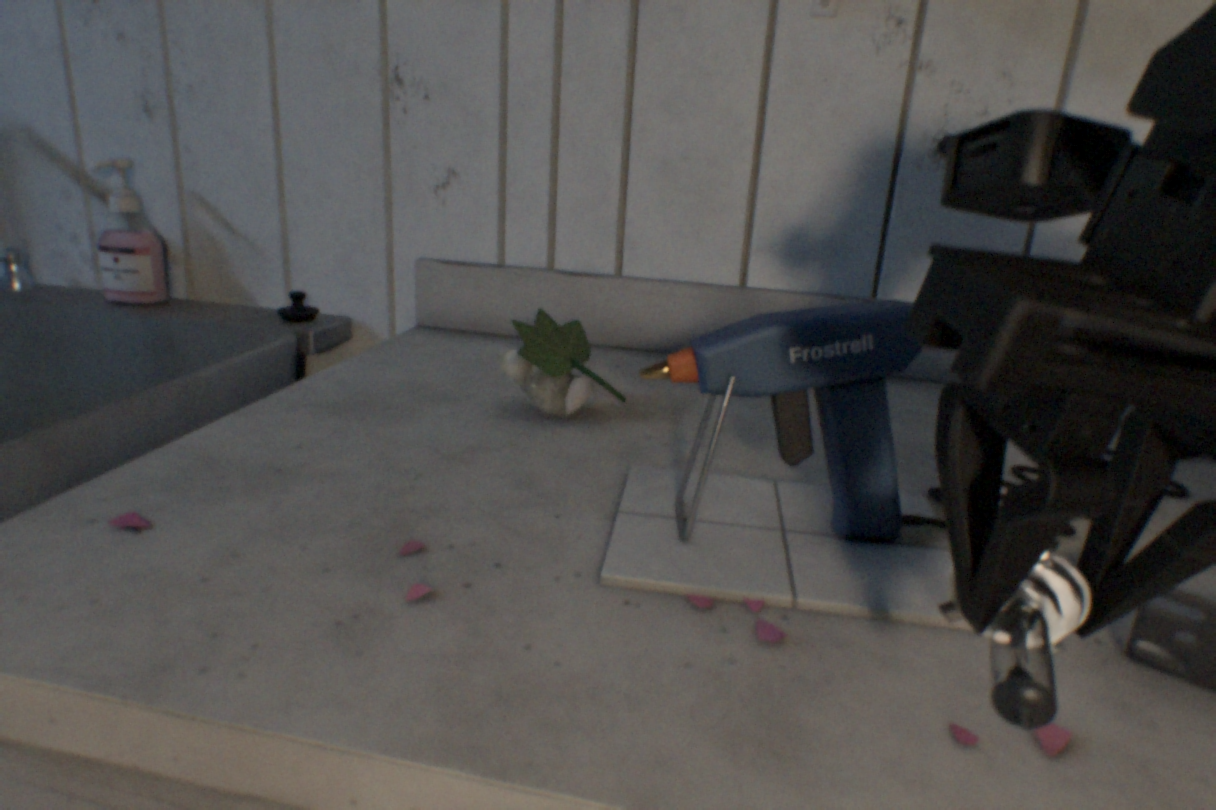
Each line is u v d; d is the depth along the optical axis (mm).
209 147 942
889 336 415
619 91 824
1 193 1023
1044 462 202
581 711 316
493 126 863
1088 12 718
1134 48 719
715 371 423
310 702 312
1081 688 348
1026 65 740
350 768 294
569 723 309
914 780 291
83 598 370
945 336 211
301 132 912
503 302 895
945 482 247
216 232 973
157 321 910
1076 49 731
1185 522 238
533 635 363
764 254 842
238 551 419
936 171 783
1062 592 254
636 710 318
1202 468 621
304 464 532
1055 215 290
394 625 364
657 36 801
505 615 377
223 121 928
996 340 187
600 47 815
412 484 511
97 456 609
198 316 916
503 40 840
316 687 321
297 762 298
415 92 870
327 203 931
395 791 292
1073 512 205
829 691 336
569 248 885
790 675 345
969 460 241
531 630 366
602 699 323
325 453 552
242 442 562
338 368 749
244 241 969
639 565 417
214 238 976
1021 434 210
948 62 753
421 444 578
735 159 820
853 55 769
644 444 603
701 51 796
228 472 513
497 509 483
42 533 425
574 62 825
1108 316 184
